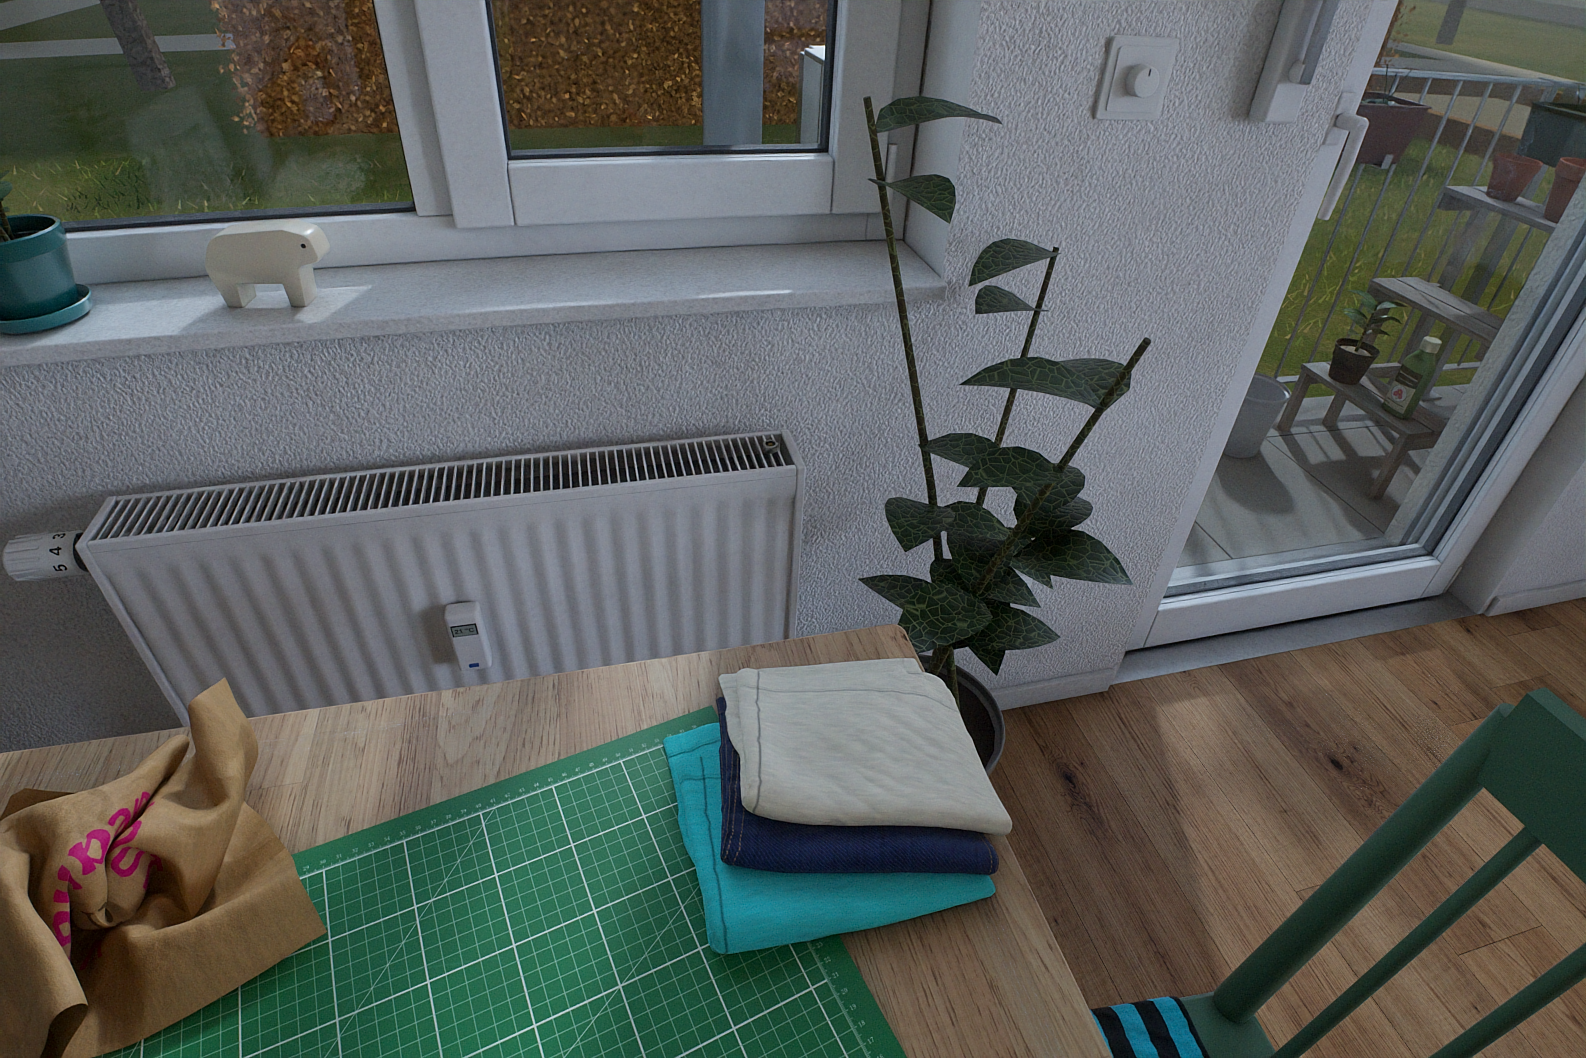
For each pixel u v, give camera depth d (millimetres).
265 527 875
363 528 907
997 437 1070
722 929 480
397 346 920
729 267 1025
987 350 1121
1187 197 1055
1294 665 1747
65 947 433
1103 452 1288
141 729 1145
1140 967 1228
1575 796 481
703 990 473
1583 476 1676
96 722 1119
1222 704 1651
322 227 947
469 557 970
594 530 987
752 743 546
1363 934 1278
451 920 497
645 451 1034
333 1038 440
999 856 553
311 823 546
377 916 496
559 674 662
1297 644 1797
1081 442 807
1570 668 1774
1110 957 1239
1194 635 1775
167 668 951
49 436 877
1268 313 1293
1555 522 1754
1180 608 1704
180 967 440
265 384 907
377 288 932
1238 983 725
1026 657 1554
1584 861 480
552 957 483
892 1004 475
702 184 1009
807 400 1099
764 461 1014
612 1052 444
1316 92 1008
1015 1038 462
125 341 815
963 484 817
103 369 852
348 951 478
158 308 872
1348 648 1795
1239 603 1747
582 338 970
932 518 984
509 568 993
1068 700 1643
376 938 485
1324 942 658
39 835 450
